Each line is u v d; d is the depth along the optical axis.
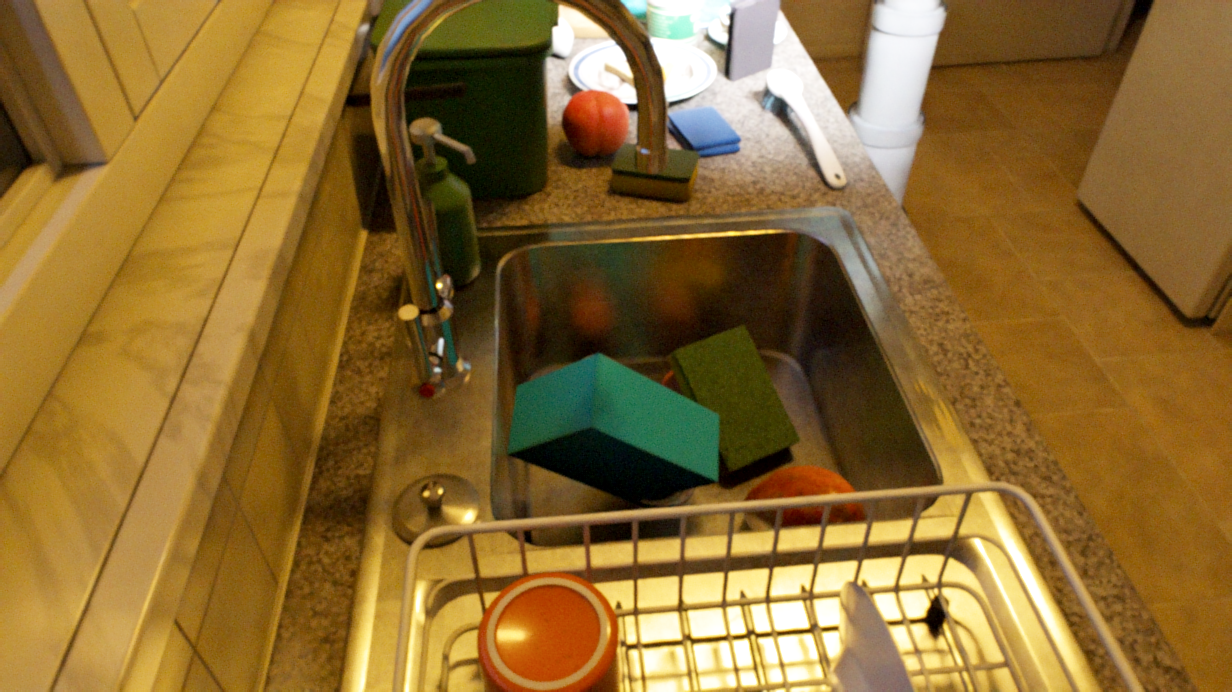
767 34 1.221
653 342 1.029
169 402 0.482
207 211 0.627
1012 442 0.715
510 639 0.461
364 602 0.603
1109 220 2.440
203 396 0.484
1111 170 2.416
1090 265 2.402
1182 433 1.930
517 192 0.998
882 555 0.636
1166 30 2.166
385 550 0.637
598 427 0.711
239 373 0.508
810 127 1.066
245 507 0.560
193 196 0.642
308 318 0.725
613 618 0.469
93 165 0.568
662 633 0.592
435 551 0.636
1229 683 1.494
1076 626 0.589
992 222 2.566
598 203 0.994
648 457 0.758
